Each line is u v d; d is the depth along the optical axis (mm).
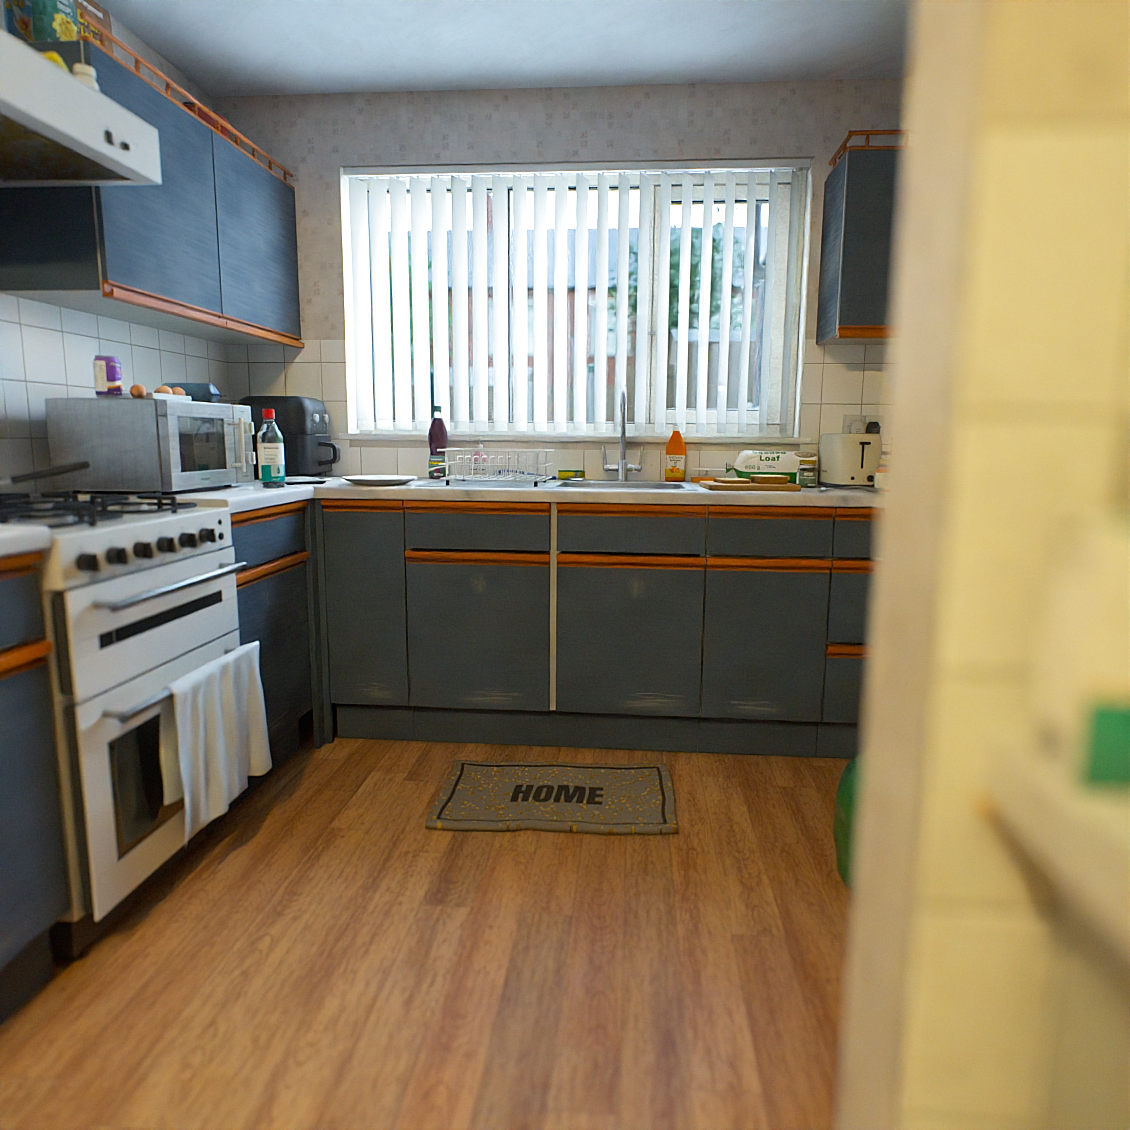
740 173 2942
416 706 2688
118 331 2432
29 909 1387
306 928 1678
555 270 2933
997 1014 493
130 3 2311
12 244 1932
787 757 2605
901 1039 508
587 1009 1448
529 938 1651
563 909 1754
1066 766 393
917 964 492
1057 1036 453
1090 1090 420
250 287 2637
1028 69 417
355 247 2992
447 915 1728
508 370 3146
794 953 1611
